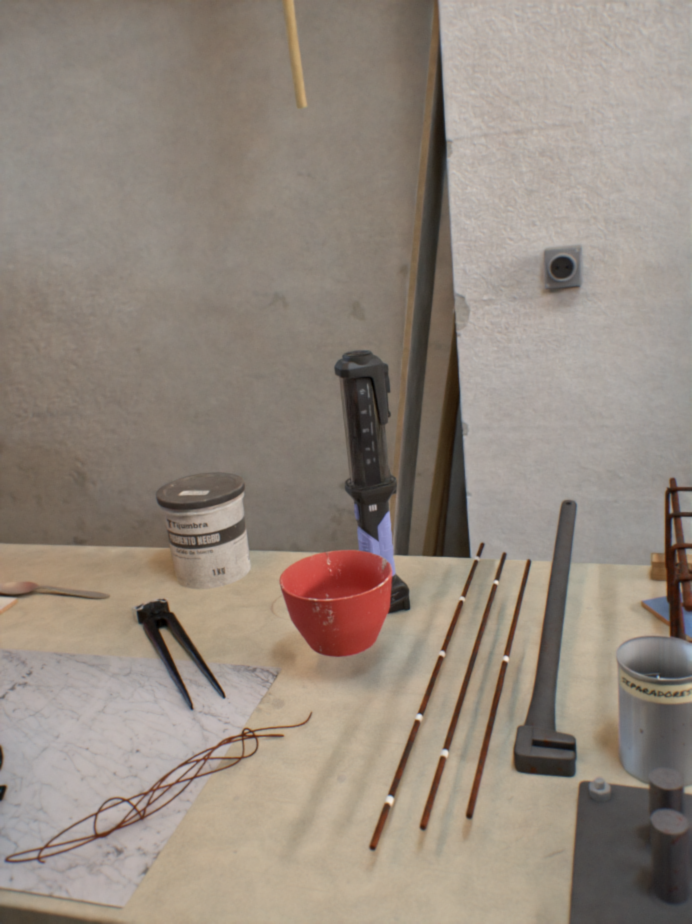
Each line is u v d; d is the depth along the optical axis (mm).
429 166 1767
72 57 2313
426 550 2256
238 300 2389
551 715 871
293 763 878
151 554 1429
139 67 2267
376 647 1073
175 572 1309
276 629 1142
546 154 1617
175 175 2330
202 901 725
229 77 2206
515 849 743
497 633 1077
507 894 700
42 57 2337
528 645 1044
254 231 2313
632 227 1613
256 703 982
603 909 666
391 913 693
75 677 1080
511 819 776
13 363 2675
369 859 748
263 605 1211
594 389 1725
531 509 1842
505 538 1881
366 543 1118
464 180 1674
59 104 2365
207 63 2212
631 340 1676
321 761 877
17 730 985
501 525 1874
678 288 1623
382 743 894
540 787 811
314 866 747
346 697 978
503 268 1703
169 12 2201
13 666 1123
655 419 1709
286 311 2357
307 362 2386
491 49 1591
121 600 1276
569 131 1595
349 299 2293
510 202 1661
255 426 2497
